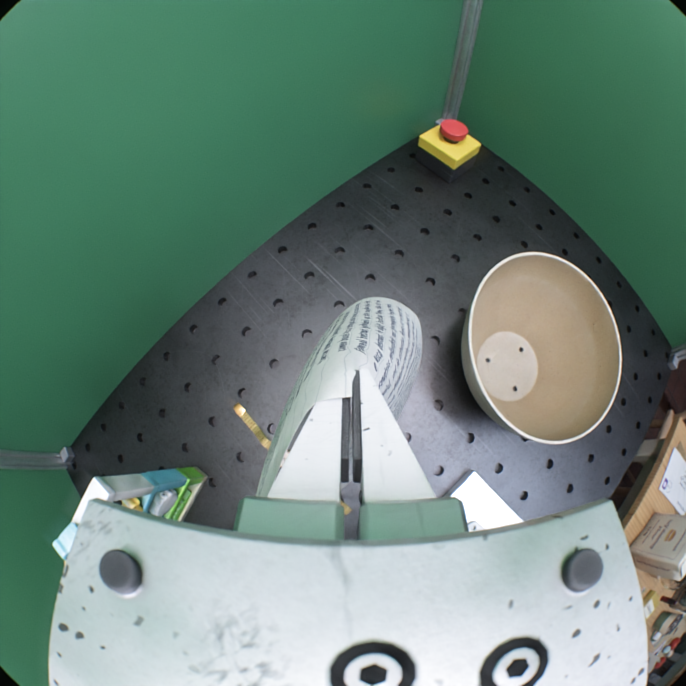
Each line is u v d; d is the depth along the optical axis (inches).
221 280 16.39
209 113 8.35
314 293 15.96
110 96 5.16
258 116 9.91
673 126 5.77
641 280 14.33
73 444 14.42
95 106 5.03
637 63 4.84
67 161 5.61
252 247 16.34
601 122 9.80
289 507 2.24
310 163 14.28
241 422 14.57
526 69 10.84
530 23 7.81
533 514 12.78
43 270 7.32
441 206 17.00
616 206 12.89
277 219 16.05
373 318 7.50
